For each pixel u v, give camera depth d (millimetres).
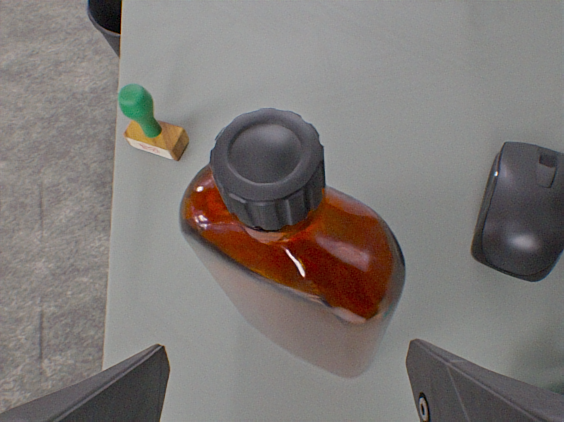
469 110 382
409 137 377
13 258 1190
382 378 305
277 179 129
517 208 304
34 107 1390
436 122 381
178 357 324
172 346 327
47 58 1466
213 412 307
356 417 297
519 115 375
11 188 1279
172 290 344
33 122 1367
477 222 337
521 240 301
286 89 410
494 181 322
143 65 438
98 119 1348
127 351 329
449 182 358
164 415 309
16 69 1460
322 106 398
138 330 334
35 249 1195
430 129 378
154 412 126
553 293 316
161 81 428
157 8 467
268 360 317
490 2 427
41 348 1087
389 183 362
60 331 1099
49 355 1078
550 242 298
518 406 79
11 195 1270
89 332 1091
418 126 381
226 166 132
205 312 335
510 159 330
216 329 329
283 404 304
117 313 341
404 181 362
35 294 1144
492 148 366
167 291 344
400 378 304
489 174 355
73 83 1414
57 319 1112
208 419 305
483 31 414
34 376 1062
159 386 131
